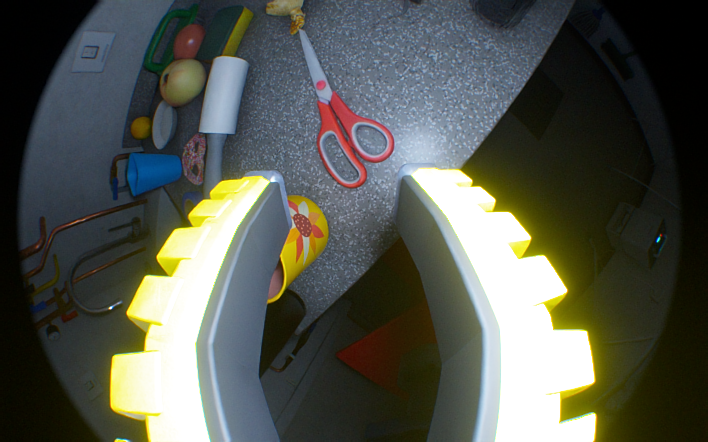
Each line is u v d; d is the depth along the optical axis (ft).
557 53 1.821
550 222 2.828
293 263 0.553
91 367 0.613
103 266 1.174
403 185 0.192
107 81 0.531
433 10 0.474
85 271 0.974
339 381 3.095
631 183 1.719
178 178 1.007
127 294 1.610
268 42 0.671
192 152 0.917
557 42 1.712
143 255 1.898
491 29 0.433
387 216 0.737
